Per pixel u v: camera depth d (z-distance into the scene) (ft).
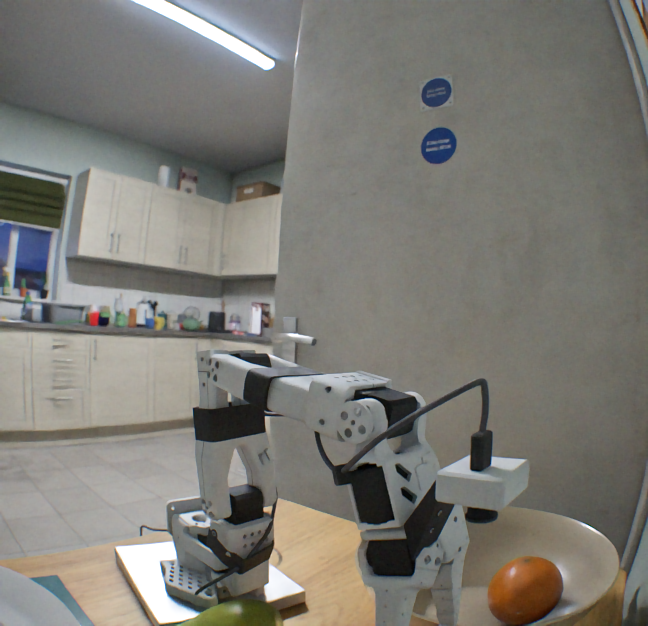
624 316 1.943
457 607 0.774
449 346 2.582
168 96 9.886
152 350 11.299
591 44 2.039
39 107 9.409
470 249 2.543
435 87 2.737
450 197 2.645
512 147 2.397
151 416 11.182
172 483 8.193
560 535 1.316
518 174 2.371
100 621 0.926
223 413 1.141
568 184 2.176
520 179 2.362
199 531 1.250
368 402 0.820
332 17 3.414
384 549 0.745
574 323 2.122
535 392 2.225
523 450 2.226
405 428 0.881
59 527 5.160
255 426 1.218
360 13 3.215
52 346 8.863
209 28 6.935
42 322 8.984
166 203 12.607
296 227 3.435
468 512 0.641
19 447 8.026
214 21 6.917
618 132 1.973
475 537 1.495
